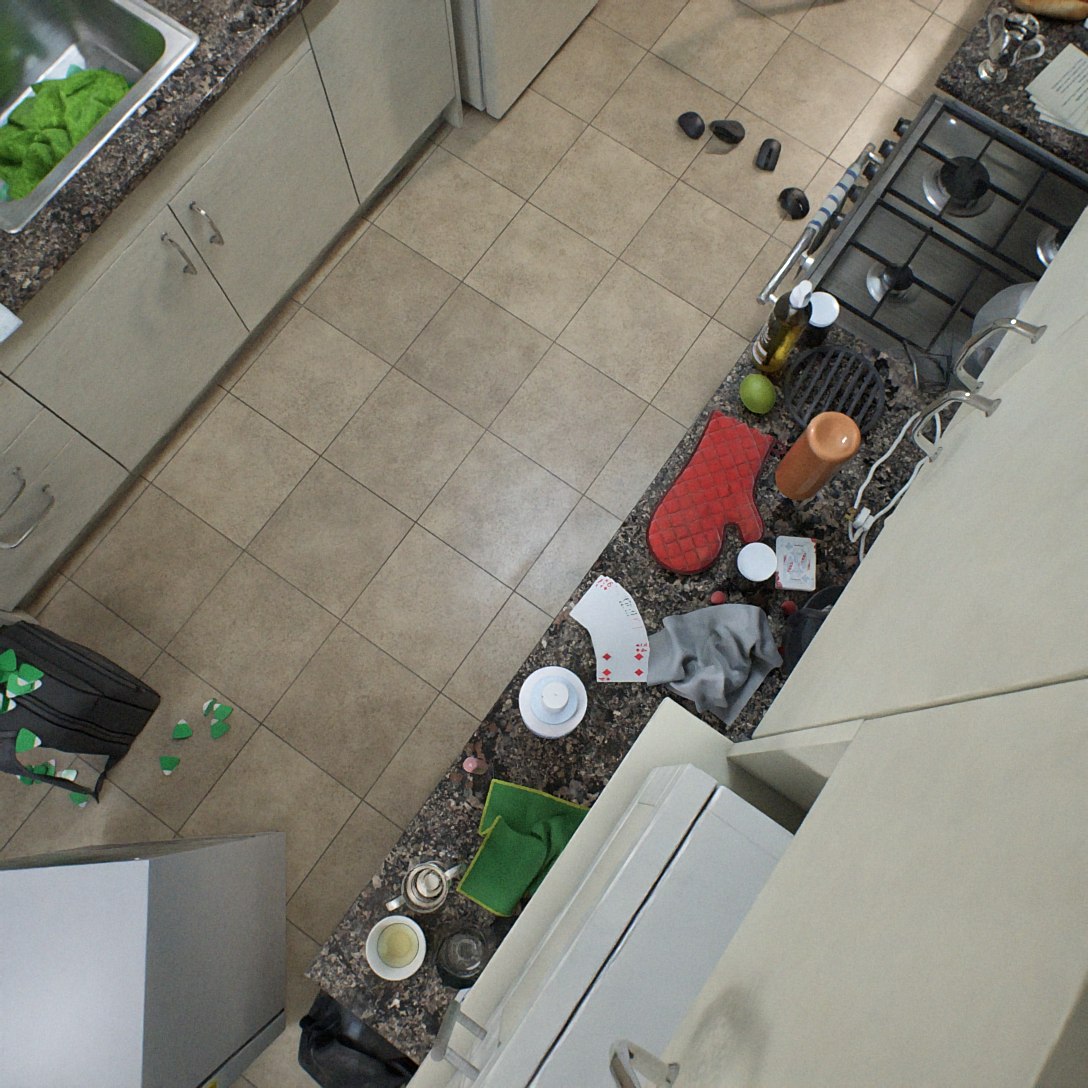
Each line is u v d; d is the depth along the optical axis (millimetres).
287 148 2151
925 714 515
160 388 2277
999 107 1799
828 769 744
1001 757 394
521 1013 756
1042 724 379
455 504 2529
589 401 2607
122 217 1835
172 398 2345
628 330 2661
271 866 2163
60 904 1471
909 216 1782
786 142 2819
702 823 757
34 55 1956
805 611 1394
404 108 2476
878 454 1623
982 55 1828
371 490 2536
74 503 2252
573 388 2616
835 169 2799
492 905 1429
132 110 1768
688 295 2691
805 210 2745
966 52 1829
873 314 1683
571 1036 718
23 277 1684
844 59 2895
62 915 1467
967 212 1782
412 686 2410
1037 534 532
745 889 746
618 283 2697
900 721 548
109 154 1747
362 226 2731
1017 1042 269
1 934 1459
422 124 2604
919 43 2913
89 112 1927
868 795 518
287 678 2411
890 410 1644
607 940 737
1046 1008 266
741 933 573
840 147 2818
